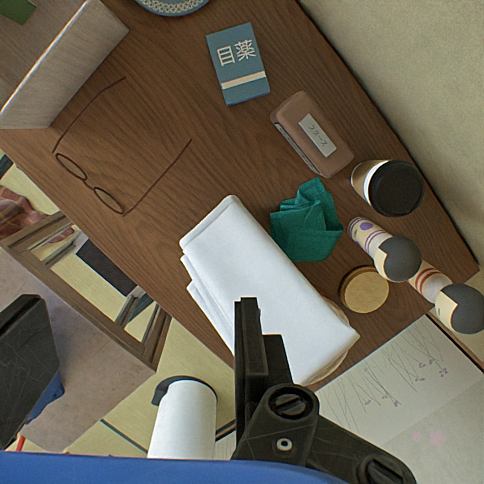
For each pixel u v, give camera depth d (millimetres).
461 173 367
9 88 396
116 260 483
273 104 425
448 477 984
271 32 397
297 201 454
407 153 451
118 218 464
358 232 441
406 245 346
